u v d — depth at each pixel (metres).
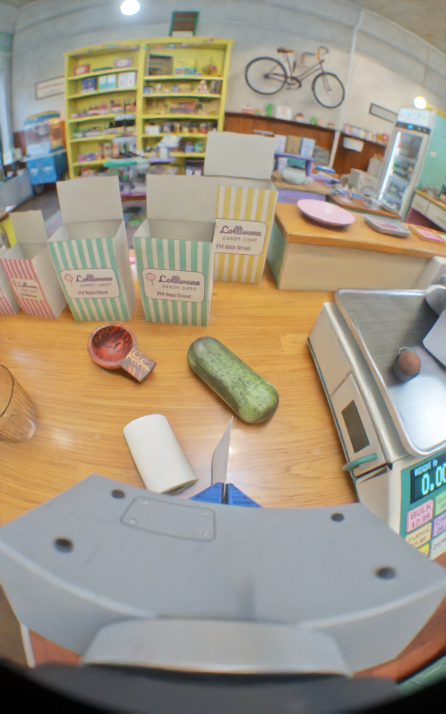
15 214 0.297
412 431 0.170
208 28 2.463
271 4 2.172
